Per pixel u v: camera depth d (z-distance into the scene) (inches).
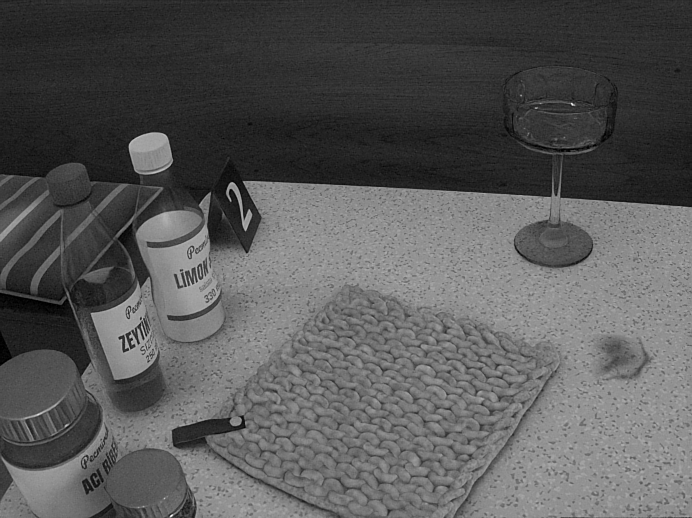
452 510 20.11
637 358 24.19
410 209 31.97
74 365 19.56
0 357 43.51
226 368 25.72
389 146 54.60
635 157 50.10
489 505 20.55
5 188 60.18
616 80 47.97
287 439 22.29
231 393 24.80
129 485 18.04
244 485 21.88
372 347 25.06
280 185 34.40
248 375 25.37
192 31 54.11
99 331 22.25
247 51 53.81
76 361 53.09
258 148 57.43
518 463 21.55
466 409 22.61
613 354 24.45
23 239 53.81
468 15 48.55
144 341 23.23
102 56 56.97
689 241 28.60
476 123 52.05
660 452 21.20
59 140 61.87
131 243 55.36
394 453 21.55
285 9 51.56
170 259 24.65
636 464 20.99
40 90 59.96
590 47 47.41
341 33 51.41
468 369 24.01
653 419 22.18
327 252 30.20
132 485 18.03
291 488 21.18
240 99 55.82
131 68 56.85
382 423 22.41
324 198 33.22
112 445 20.60
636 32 46.10
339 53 52.15
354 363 24.55
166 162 23.65
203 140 58.32
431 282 28.20
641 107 48.35
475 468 20.98
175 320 26.07
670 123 48.30
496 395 22.91
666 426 21.90
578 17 46.69
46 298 49.69
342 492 20.72
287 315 27.53
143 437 23.62
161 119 58.37
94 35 56.25
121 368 23.10
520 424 22.65
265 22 52.39
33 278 50.40
